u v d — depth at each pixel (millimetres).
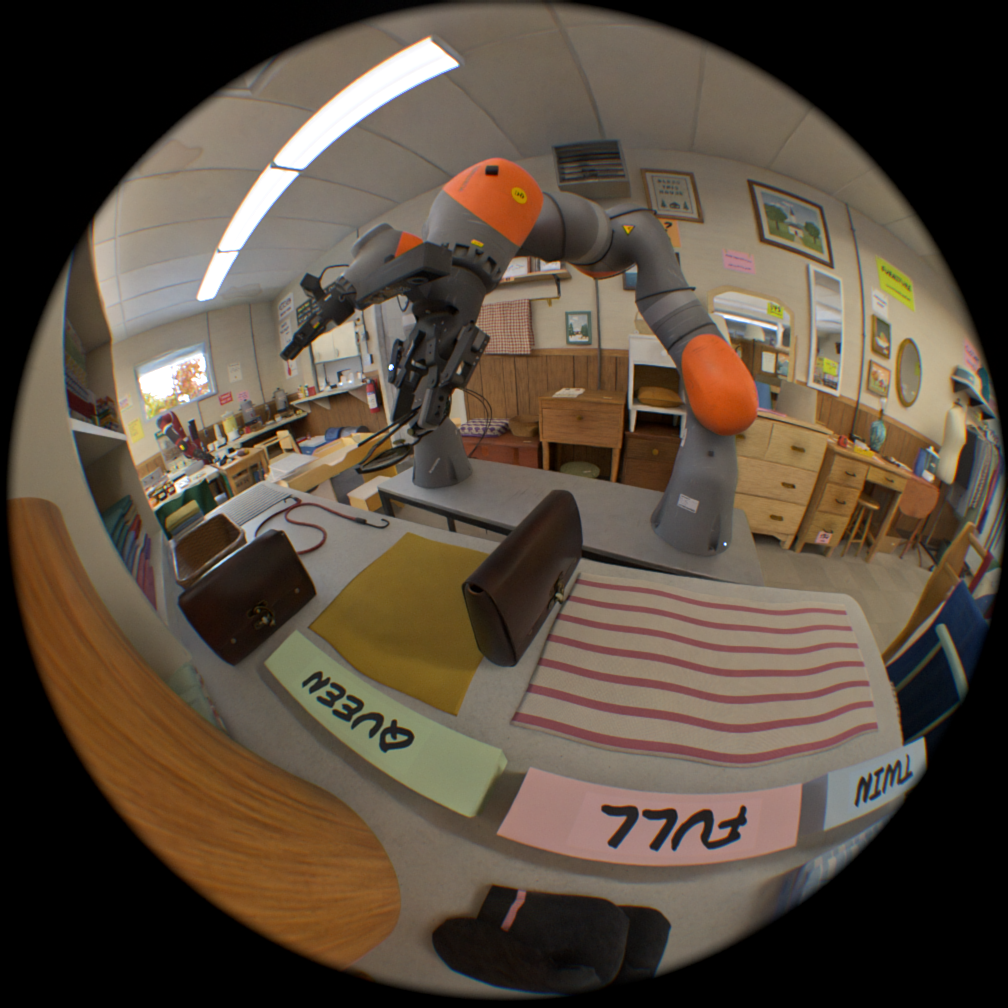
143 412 1379
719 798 83
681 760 152
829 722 97
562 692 244
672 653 261
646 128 507
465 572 421
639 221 334
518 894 62
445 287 224
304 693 181
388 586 398
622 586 366
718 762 134
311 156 500
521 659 286
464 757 149
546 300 1683
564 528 322
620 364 1712
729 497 520
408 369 274
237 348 2496
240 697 195
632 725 198
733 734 153
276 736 169
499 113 551
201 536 393
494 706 237
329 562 451
